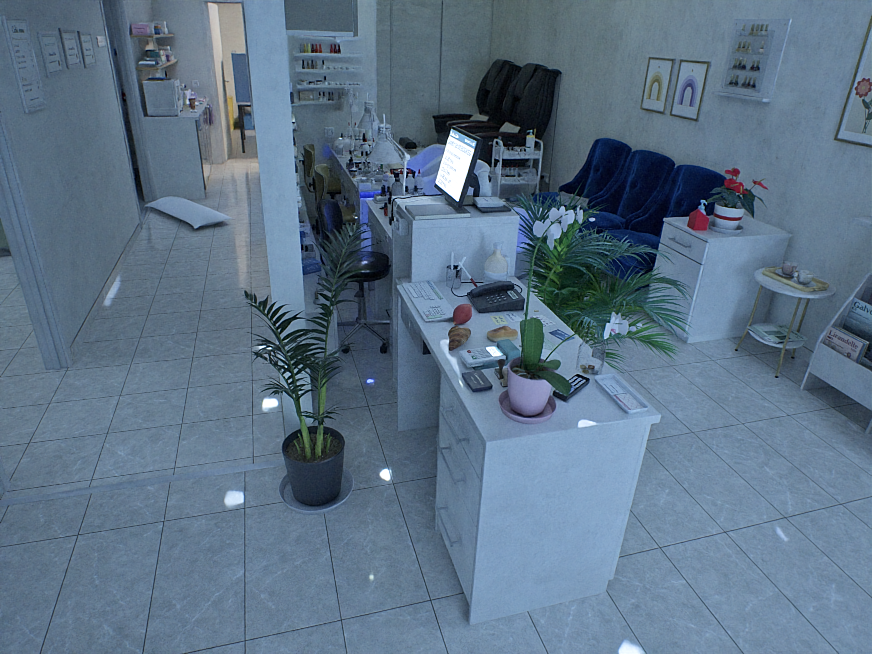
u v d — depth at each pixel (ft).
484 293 7.930
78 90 12.854
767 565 7.142
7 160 9.006
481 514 5.588
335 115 17.793
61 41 11.916
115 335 11.872
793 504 8.121
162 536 7.240
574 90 19.634
